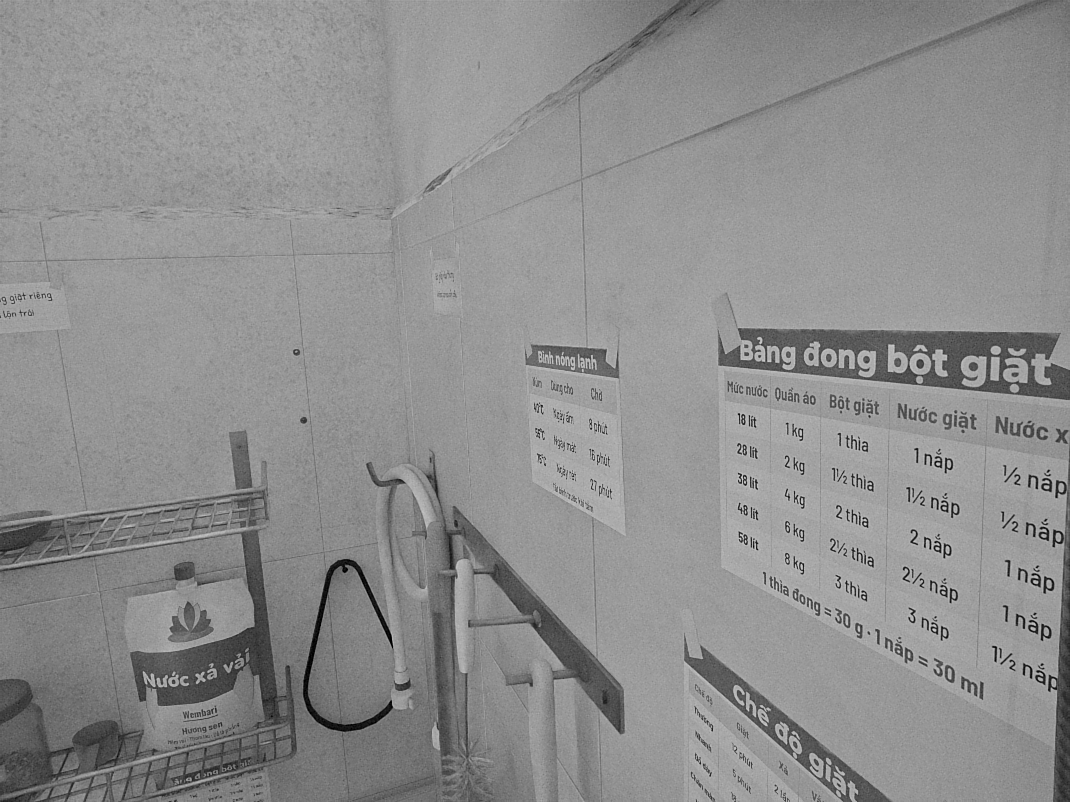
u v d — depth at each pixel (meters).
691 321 0.318
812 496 0.256
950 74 0.190
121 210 0.887
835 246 0.234
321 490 1.027
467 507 0.755
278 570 1.019
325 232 0.978
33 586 0.904
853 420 0.234
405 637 1.110
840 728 0.256
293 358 0.985
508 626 0.653
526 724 0.631
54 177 0.861
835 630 0.253
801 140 0.244
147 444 0.931
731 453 0.300
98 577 0.931
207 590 0.930
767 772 0.299
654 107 0.329
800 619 0.270
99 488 0.917
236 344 0.955
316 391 1.004
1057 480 0.174
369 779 1.121
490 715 0.755
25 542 0.797
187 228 0.912
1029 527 0.182
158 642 0.903
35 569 0.902
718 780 0.337
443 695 0.771
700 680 0.343
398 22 0.882
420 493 0.841
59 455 0.894
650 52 0.327
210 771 1.023
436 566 0.743
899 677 0.228
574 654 0.489
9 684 0.867
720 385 0.302
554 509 0.508
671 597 0.362
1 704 0.823
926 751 0.221
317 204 0.980
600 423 0.419
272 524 1.007
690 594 0.344
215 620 0.928
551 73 0.463
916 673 0.221
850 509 0.239
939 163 0.196
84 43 0.853
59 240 0.862
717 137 0.287
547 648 0.555
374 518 1.063
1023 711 0.189
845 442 0.238
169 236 0.906
